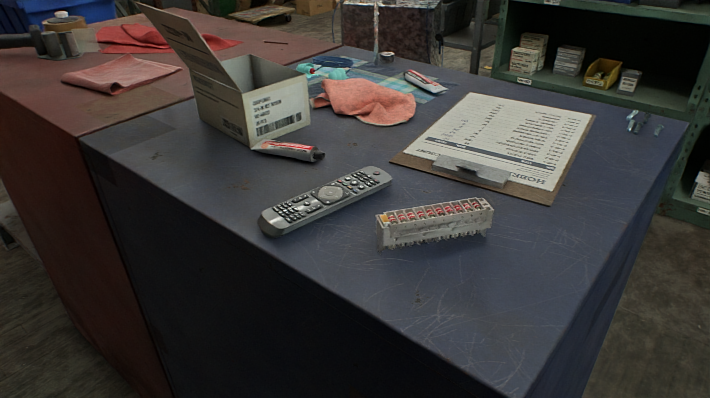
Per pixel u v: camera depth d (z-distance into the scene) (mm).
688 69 2308
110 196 805
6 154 1196
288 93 752
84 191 892
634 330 1674
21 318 1765
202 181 659
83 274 1230
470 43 2740
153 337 1037
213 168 689
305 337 563
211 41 1224
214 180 661
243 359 733
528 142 733
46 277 1949
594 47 2532
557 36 2627
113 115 855
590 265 504
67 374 1558
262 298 593
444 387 427
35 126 914
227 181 658
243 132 738
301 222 548
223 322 719
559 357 475
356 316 468
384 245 504
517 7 2447
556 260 511
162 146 750
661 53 2350
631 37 2403
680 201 2166
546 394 501
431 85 909
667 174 805
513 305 458
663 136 752
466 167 640
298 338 576
